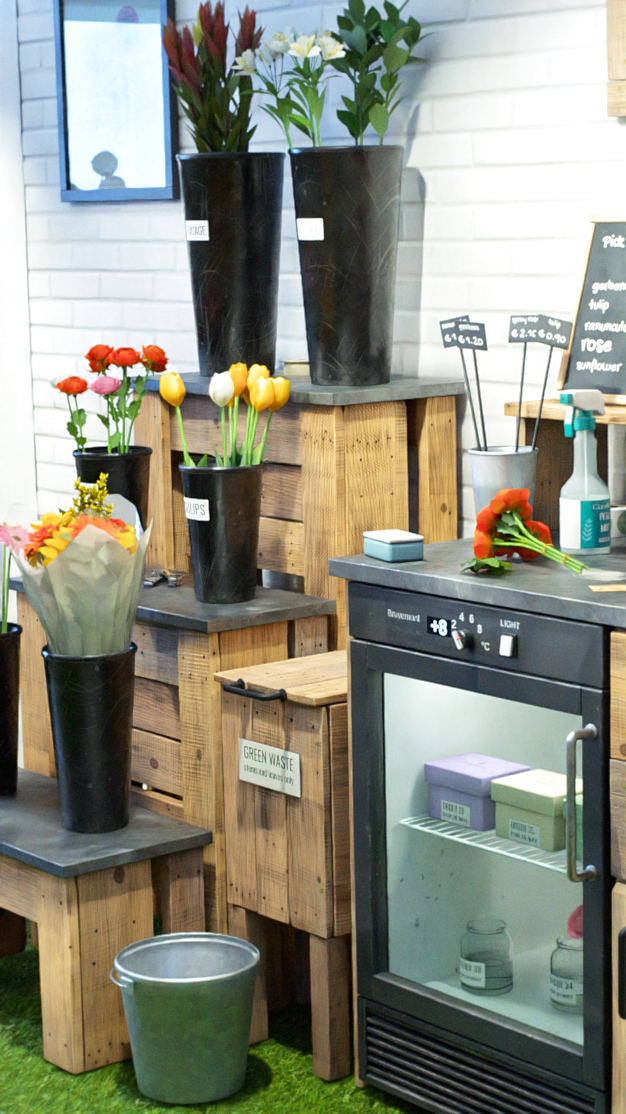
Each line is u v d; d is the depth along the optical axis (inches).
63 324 199.72
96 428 197.45
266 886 145.34
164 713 156.06
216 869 150.23
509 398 156.48
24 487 207.89
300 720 140.47
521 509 133.20
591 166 147.96
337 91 166.96
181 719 151.34
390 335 158.36
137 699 158.50
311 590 156.56
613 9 143.45
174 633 152.36
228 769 147.12
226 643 148.65
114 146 189.58
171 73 165.54
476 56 155.22
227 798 147.59
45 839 147.88
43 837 148.37
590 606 119.36
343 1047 143.00
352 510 154.30
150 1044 139.09
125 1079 144.27
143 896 146.57
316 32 154.41
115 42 187.72
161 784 157.38
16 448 208.20
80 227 195.85
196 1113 138.24
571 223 149.91
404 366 164.64
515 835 132.86
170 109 182.10
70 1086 142.87
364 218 154.79
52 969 145.21
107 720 147.50
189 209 166.43
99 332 195.57
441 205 159.70
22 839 148.00
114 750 148.23
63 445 201.98
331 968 141.62
